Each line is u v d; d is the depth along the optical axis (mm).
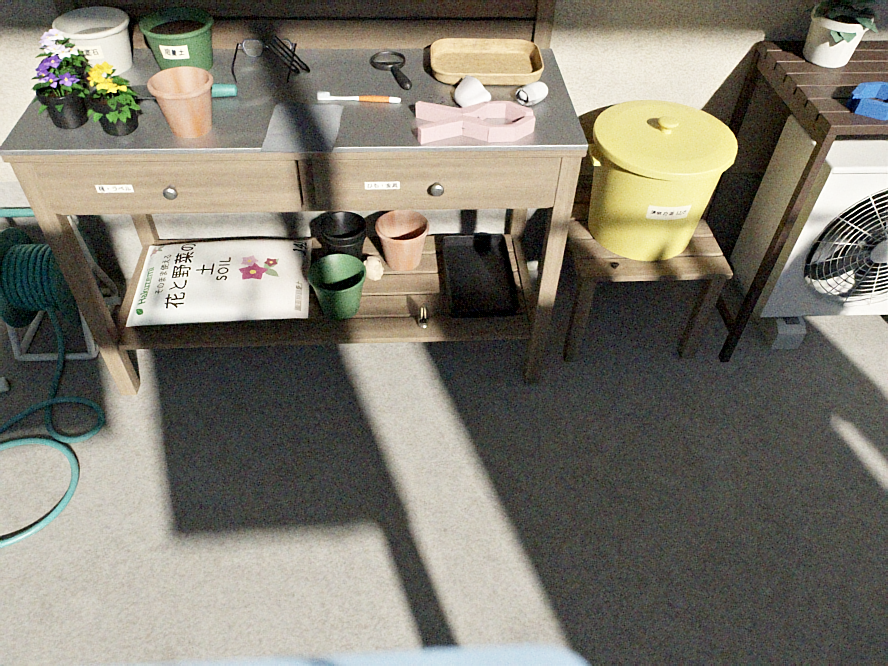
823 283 2254
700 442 1953
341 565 1678
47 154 1440
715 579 1679
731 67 1949
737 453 1931
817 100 1665
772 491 1851
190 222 2204
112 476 1829
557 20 1827
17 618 1573
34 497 1782
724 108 2039
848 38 1700
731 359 2172
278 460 1876
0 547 1678
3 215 1925
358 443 1920
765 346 2214
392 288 2062
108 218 2175
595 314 2293
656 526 1772
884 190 1833
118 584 1632
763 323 2243
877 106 1595
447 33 1795
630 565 1698
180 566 1666
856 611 1635
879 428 2003
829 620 1619
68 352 2120
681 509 1807
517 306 1985
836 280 2266
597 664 1538
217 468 1854
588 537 1746
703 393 2075
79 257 1672
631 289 2382
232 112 1556
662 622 1605
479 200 1593
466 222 2270
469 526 1758
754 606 1637
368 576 1661
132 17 1757
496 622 1595
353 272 1981
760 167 2194
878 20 1879
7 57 1810
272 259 2038
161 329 1923
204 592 1625
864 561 1722
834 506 1825
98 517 1748
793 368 2153
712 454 1927
